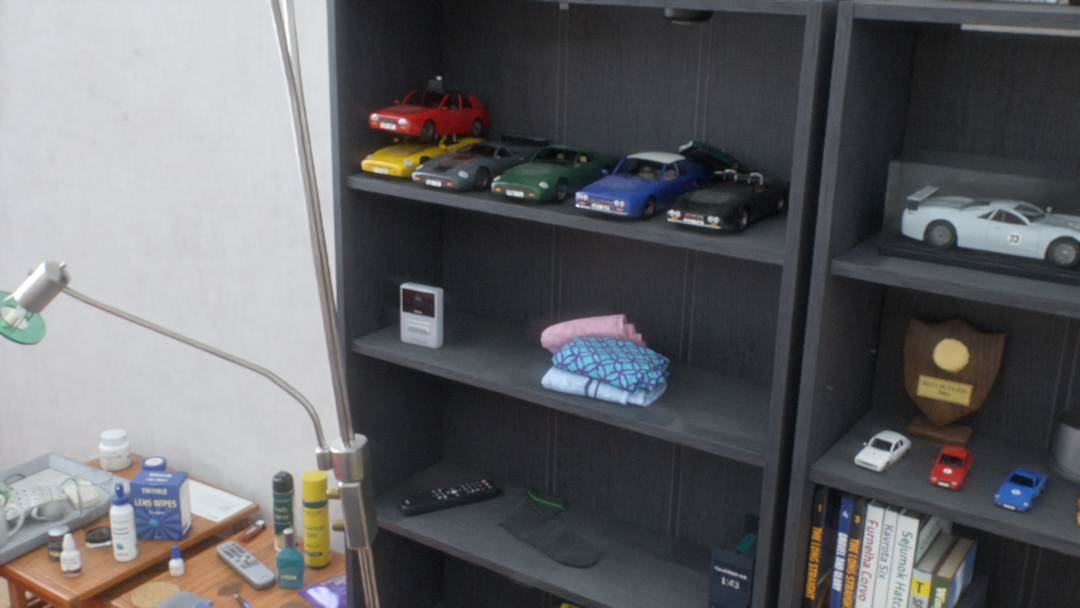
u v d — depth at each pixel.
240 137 2.339
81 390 2.914
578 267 1.916
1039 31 1.228
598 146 1.835
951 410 1.556
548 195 1.637
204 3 2.302
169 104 2.441
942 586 1.445
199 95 2.379
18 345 3.036
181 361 2.641
